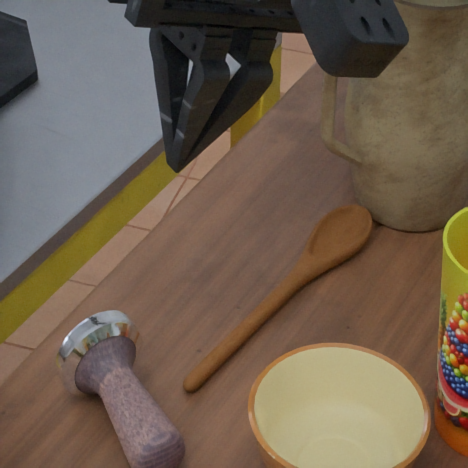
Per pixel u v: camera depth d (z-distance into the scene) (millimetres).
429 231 979
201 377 836
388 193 955
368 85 927
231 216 988
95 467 785
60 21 1173
